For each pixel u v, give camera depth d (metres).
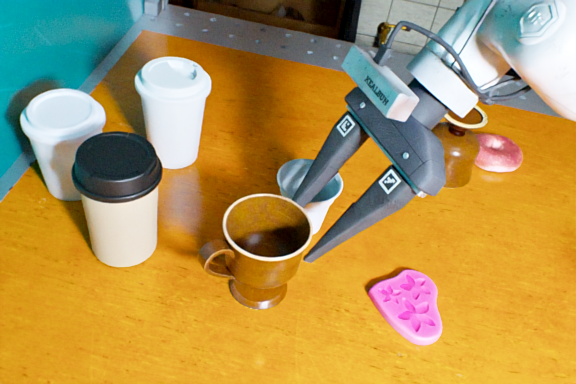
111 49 0.990
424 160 0.521
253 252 0.641
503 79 1.121
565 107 0.493
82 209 0.708
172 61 0.742
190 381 0.561
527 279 0.729
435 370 0.611
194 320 0.613
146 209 0.603
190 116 0.728
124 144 0.597
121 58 0.976
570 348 0.658
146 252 0.652
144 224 0.616
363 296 0.671
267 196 0.623
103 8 0.921
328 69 1.050
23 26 0.704
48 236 0.669
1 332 0.570
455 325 0.659
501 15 0.478
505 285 0.716
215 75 0.979
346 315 0.647
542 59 0.434
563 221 0.825
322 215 0.707
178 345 0.588
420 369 0.609
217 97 0.931
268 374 0.579
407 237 0.754
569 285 0.732
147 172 0.574
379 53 0.517
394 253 0.729
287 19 2.289
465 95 0.523
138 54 0.993
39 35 0.745
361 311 0.654
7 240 0.656
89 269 0.642
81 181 0.564
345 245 0.727
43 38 0.757
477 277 0.719
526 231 0.797
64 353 0.564
